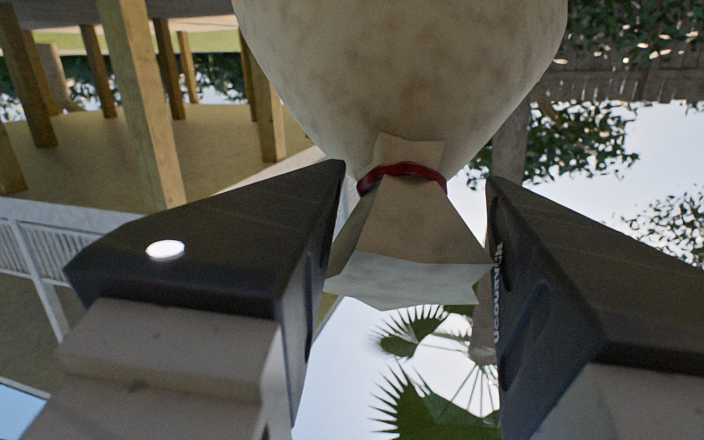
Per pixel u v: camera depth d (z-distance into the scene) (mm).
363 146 104
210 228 56
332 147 111
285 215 63
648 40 4869
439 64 97
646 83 4934
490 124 111
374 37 95
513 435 61
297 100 111
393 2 94
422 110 100
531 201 80
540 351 55
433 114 100
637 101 5146
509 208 77
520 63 109
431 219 88
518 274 67
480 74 102
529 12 107
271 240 54
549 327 53
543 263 58
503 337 71
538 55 115
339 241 100
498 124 116
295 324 55
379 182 101
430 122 101
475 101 103
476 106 104
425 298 101
